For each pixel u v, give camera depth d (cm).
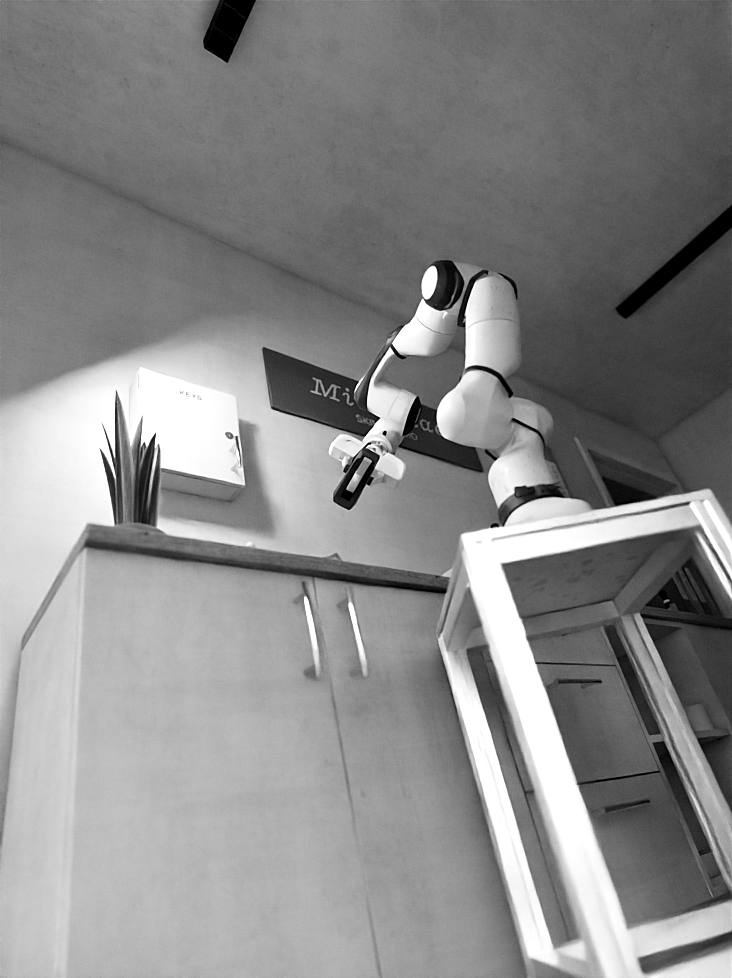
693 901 127.0
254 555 106.1
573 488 304.0
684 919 91.8
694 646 192.0
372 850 91.3
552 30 200.2
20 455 139.0
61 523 136.0
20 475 136.4
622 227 271.6
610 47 208.2
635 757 142.3
